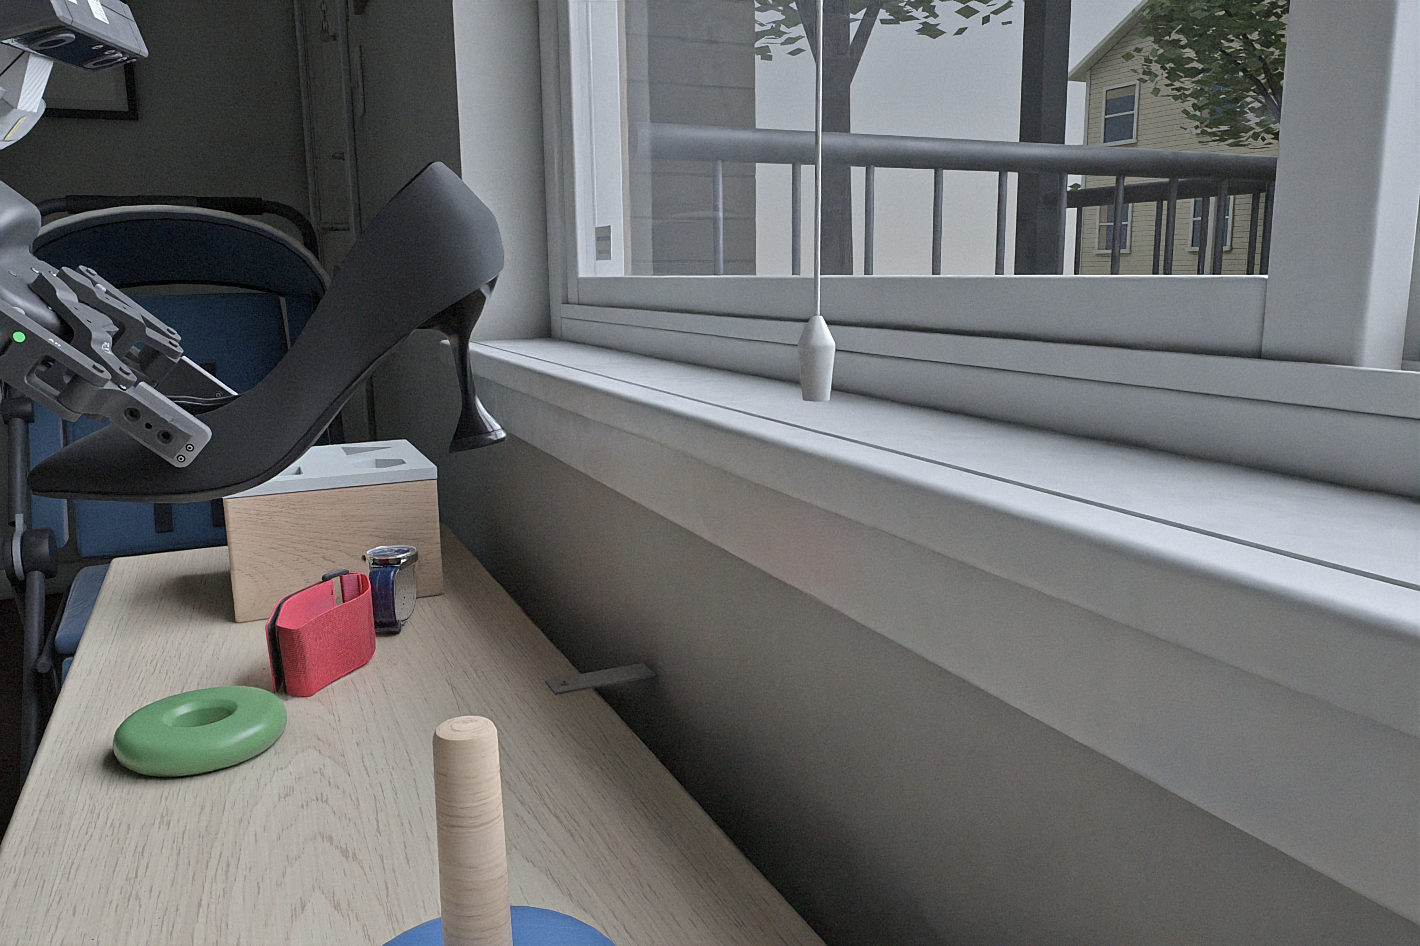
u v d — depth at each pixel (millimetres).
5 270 455
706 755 660
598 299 1084
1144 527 305
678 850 507
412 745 624
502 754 611
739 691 606
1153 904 331
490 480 1162
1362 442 352
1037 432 482
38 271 482
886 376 606
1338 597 239
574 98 1109
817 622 514
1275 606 249
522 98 1171
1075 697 338
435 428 1455
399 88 1479
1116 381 449
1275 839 275
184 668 750
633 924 450
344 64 1947
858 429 498
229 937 443
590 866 494
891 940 477
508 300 1202
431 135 1295
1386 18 340
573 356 951
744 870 489
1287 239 379
